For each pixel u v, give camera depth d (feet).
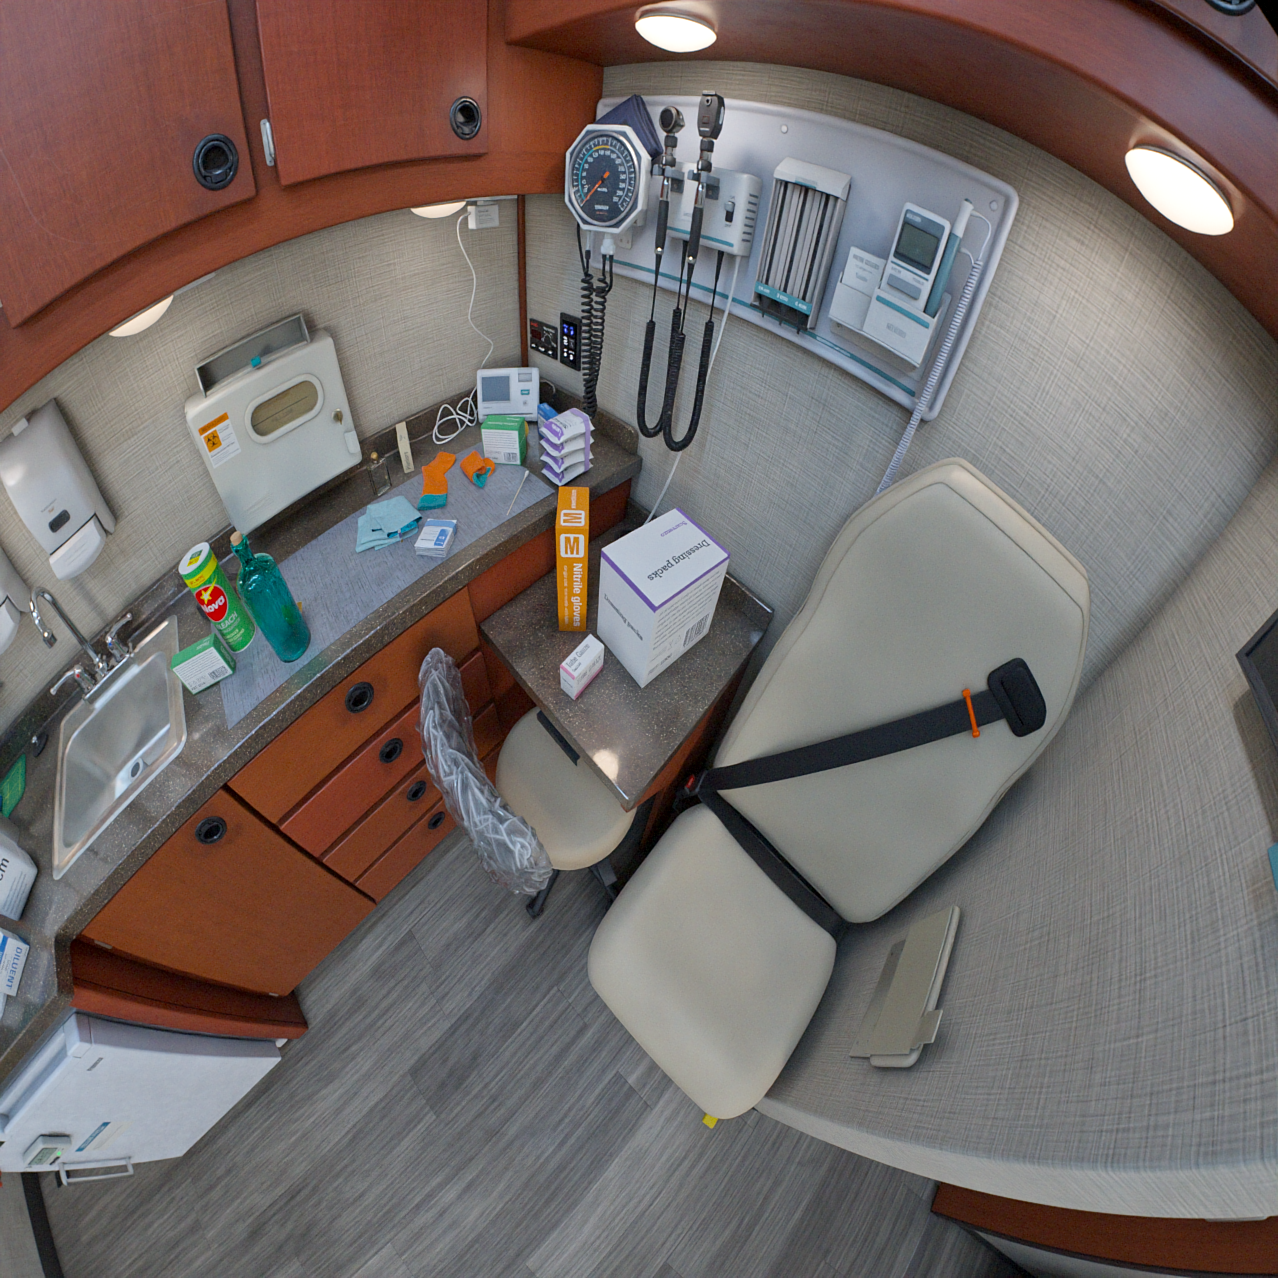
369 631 2.187
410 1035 3.332
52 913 0.927
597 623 3.152
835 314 1.693
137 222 0.673
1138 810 0.902
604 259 2.279
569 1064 3.416
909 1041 1.505
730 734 2.985
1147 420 0.884
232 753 1.686
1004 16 0.346
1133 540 1.118
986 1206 1.924
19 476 0.828
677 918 2.894
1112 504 1.155
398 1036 3.302
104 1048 1.014
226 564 2.389
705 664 3.043
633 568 2.497
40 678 1.344
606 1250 2.481
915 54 0.695
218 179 0.845
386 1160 2.638
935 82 0.792
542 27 1.188
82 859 1.137
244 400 1.847
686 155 1.809
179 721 1.680
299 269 1.913
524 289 3.343
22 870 0.868
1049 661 1.354
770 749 2.780
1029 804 1.700
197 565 1.569
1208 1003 0.339
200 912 1.819
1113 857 0.947
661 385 2.935
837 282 1.601
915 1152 1.138
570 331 3.233
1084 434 1.155
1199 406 0.657
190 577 1.563
